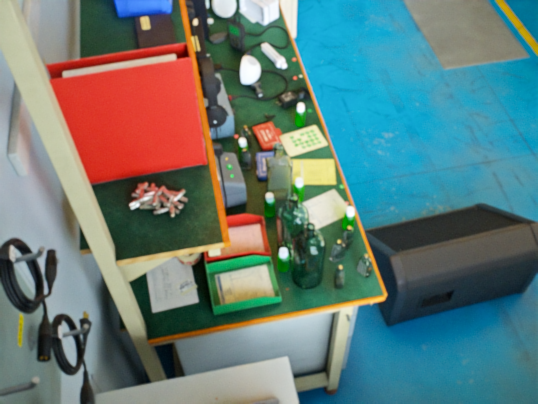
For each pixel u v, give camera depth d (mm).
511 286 2335
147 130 1302
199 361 1877
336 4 3711
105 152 1322
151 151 1354
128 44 1726
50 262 899
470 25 3555
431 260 2140
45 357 805
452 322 2347
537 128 3014
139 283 1666
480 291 2296
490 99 3152
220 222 1322
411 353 2268
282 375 1372
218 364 1923
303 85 2182
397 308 2211
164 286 1659
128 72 1173
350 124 3045
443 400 2154
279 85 2183
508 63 3336
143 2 1786
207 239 1294
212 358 1879
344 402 2153
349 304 1620
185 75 1212
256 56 2290
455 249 2160
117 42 1733
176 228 1313
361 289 1647
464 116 3073
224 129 1976
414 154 2911
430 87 3217
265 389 1351
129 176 1399
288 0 3287
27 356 919
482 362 2242
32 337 949
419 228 2415
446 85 3225
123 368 1819
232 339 1804
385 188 2778
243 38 2240
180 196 1350
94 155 1322
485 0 3714
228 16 2455
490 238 2184
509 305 2391
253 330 1786
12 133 1069
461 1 3710
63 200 1403
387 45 3448
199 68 1710
